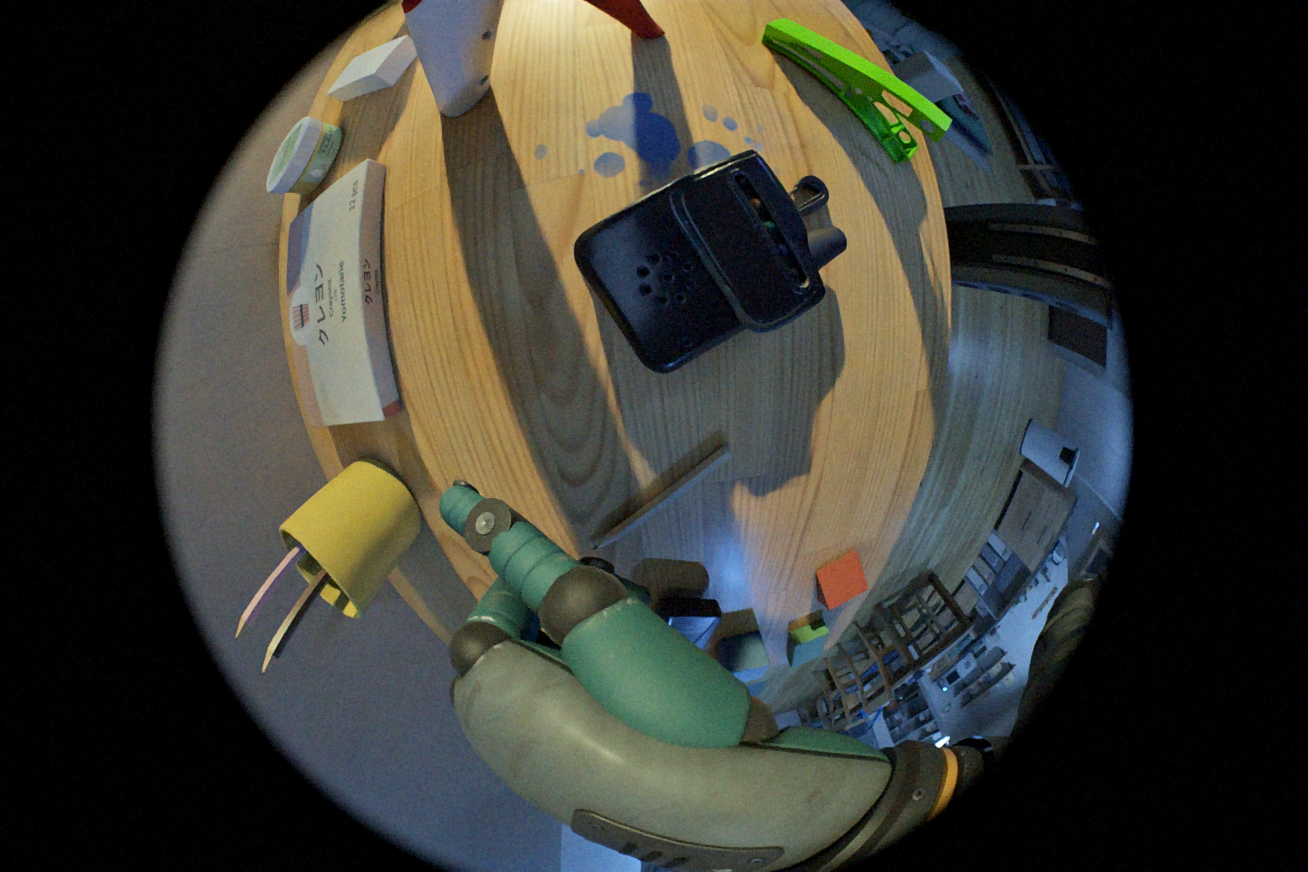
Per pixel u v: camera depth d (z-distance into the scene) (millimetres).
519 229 108
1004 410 957
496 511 75
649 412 142
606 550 176
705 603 179
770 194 82
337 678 87
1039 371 841
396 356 126
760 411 144
